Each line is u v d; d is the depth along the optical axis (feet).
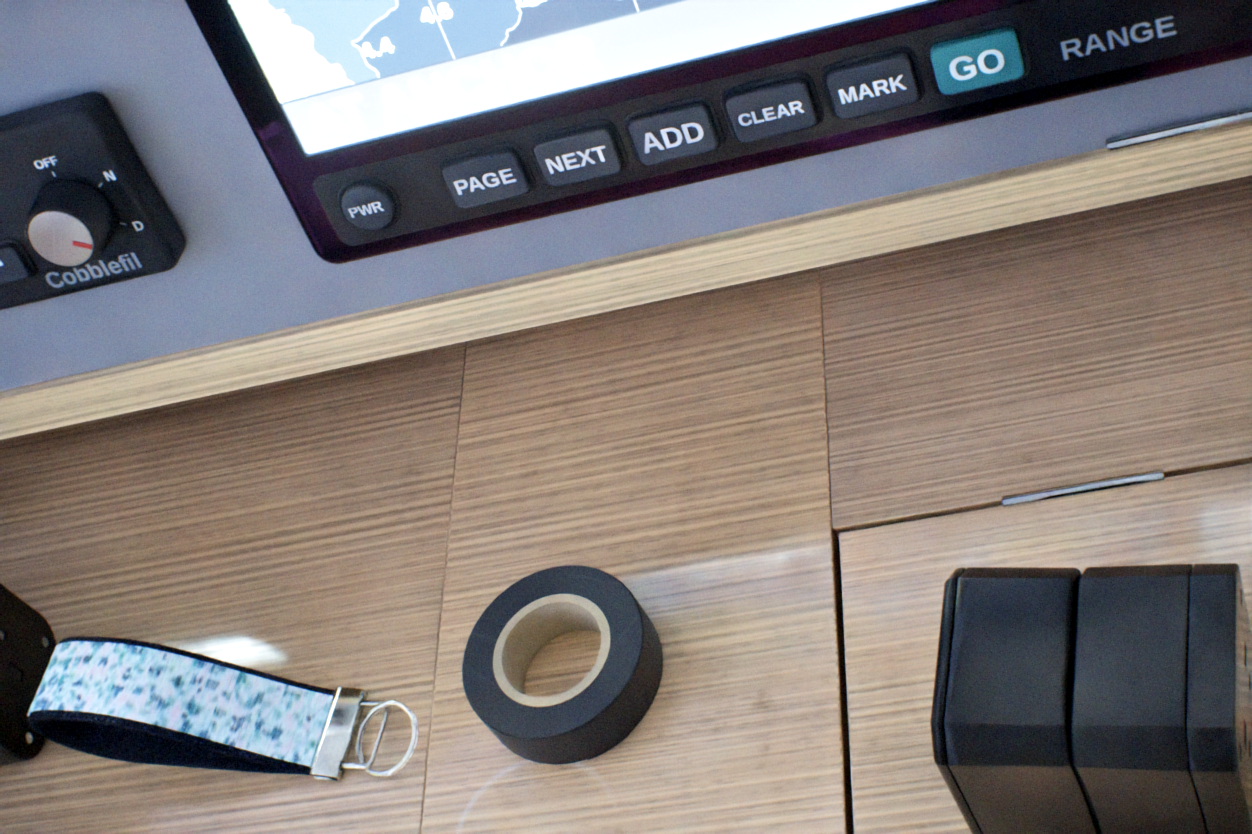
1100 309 2.055
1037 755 1.562
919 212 1.953
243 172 2.037
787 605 1.977
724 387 2.174
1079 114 1.880
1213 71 1.835
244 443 2.390
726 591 2.013
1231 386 1.944
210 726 2.060
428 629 2.121
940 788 1.802
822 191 1.970
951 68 1.805
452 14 1.841
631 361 2.245
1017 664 1.593
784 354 2.171
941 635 1.634
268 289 2.133
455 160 1.947
